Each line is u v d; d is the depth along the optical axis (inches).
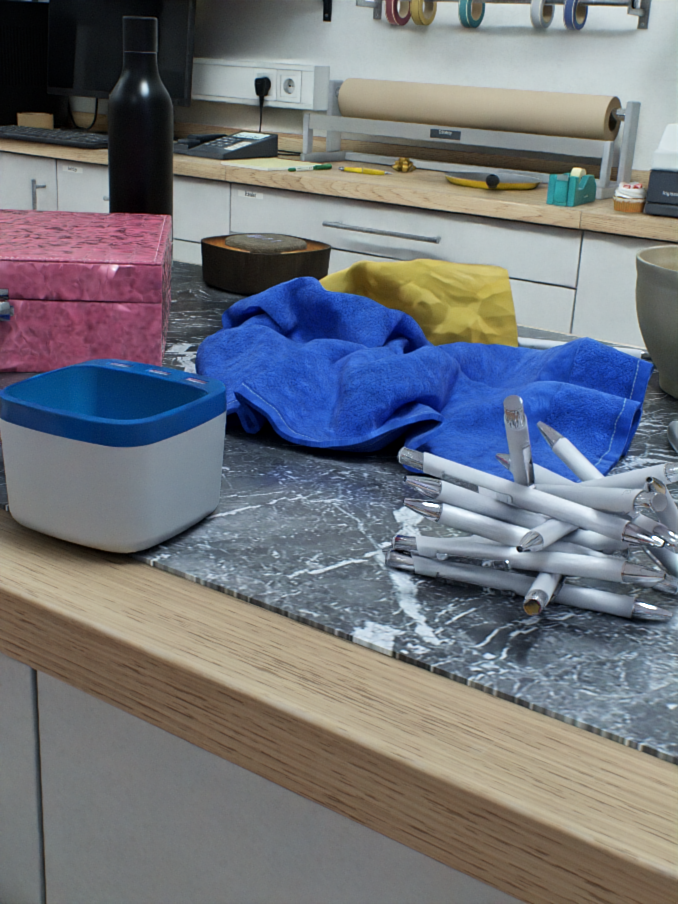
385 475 28.04
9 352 34.60
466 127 105.64
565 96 99.71
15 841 26.25
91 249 35.39
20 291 34.01
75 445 22.06
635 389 31.45
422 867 19.29
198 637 20.17
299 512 25.52
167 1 118.58
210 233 110.22
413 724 17.91
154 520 22.72
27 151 120.61
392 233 96.70
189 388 24.22
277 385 30.28
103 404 25.38
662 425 33.16
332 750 17.84
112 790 23.68
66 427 22.03
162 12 119.21
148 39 46.89
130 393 25.06
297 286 34.00
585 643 20.45
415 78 113.39
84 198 118.66
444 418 28.37
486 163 110.64
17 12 129.74
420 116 107.38
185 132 130.82
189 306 44.82
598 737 17.83
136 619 20.67
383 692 18.76
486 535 21.29
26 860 26.18
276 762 18.63
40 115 130.05
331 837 20.36
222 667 19.24
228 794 21.64
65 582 21.92
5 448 23.17
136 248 36.08
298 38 119.92
